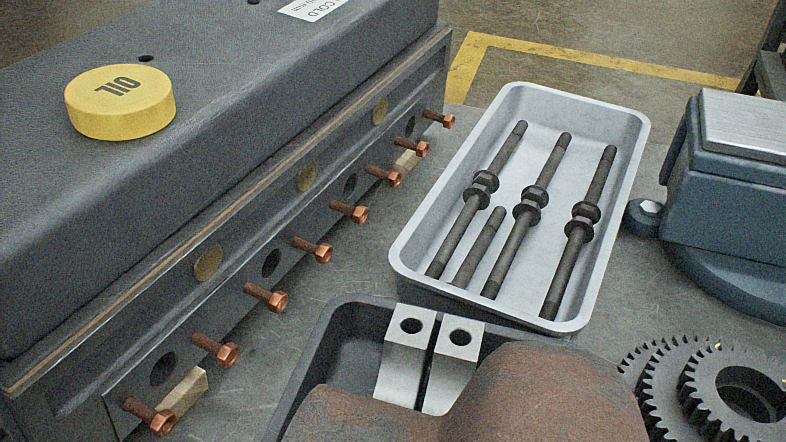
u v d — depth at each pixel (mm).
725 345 426
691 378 406
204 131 367
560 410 142
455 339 417
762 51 2258
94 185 316
